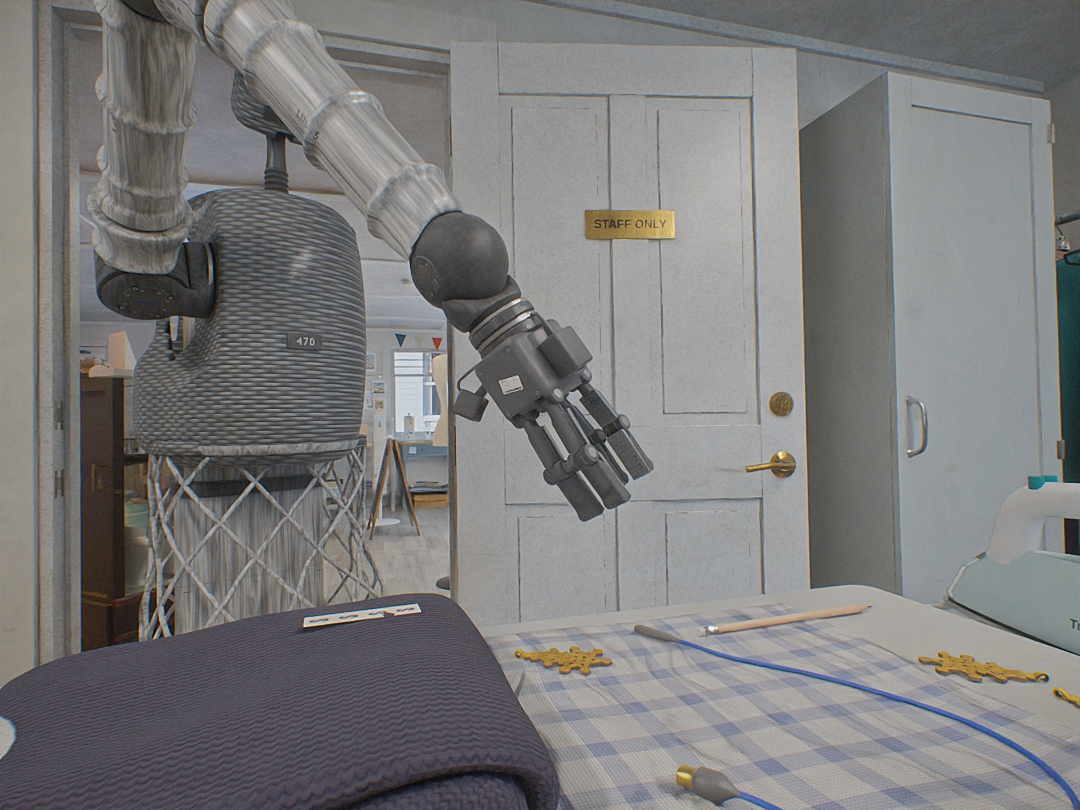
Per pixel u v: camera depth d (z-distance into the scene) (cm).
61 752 27.7
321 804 21.9
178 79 68.7
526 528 139.5
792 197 144.5
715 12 166.4
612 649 46.7
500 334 48.2
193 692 32.5
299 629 38.4
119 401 240.3
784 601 58.2
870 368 143.8
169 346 113.4
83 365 288.5
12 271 122.3
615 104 142.2
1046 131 151.8
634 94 142.6
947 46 183.8
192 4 52.3
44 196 125.6
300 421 102.7
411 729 24.8
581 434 47.1
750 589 142.7
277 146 112.7
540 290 140.8
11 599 121.1
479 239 47.8
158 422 106.6
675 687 40.1
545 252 141.0
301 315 102.0
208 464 103.7
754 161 144.1
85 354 633.3
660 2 162.0
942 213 142.8
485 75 140.3
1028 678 40.2
